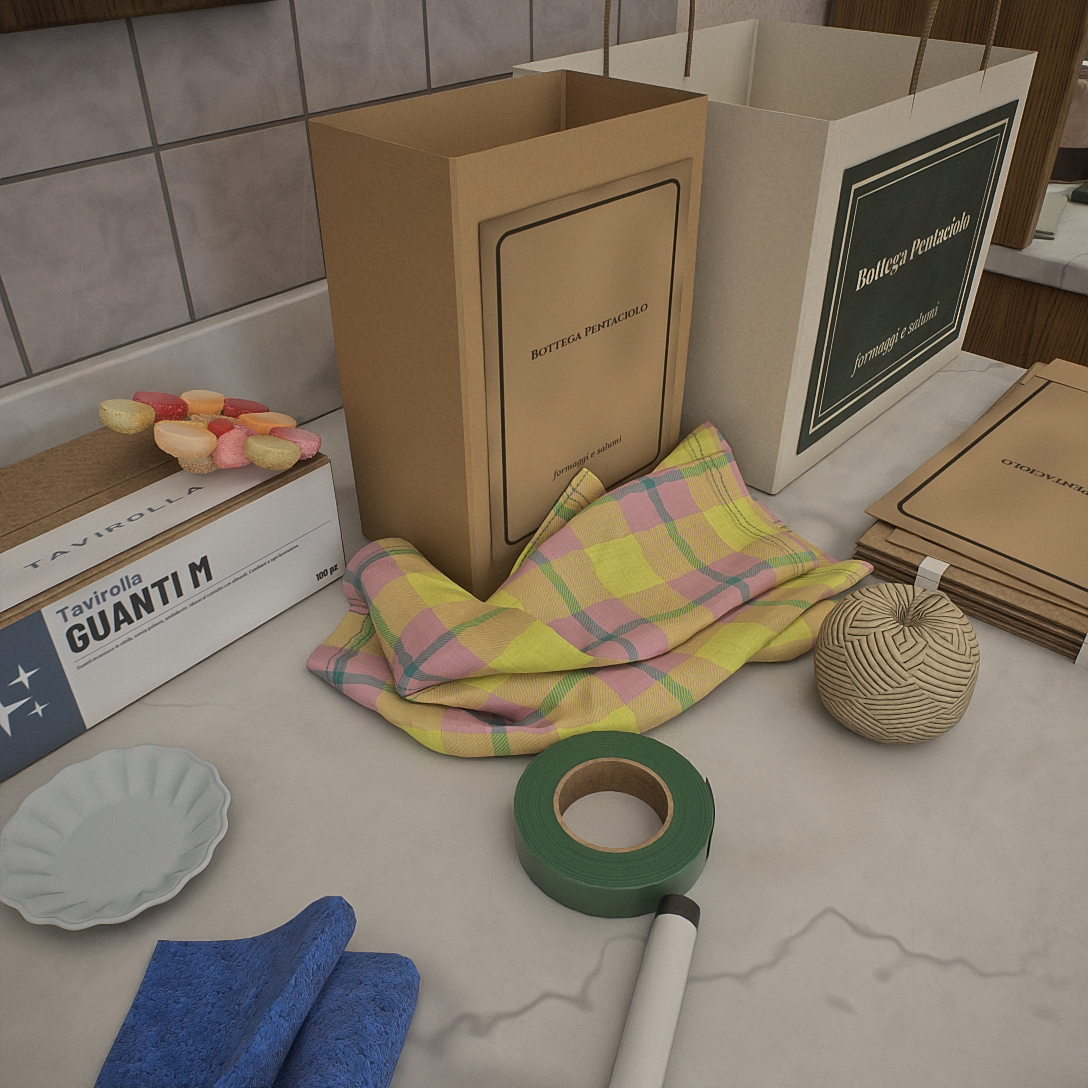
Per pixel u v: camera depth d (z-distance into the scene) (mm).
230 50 555
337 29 600
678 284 528
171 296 588
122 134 529
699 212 555
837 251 538
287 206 623
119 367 566
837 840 400
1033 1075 323
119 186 539
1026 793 419
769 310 551
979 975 352
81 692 438
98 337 564
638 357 529
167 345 583
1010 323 1029
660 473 552
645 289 509
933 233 632
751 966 355
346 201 446
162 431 442
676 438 594
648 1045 315
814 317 549
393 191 419
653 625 471
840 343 589
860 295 584
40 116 495
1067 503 560
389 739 445
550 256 447
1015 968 354
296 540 505
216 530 462
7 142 488
